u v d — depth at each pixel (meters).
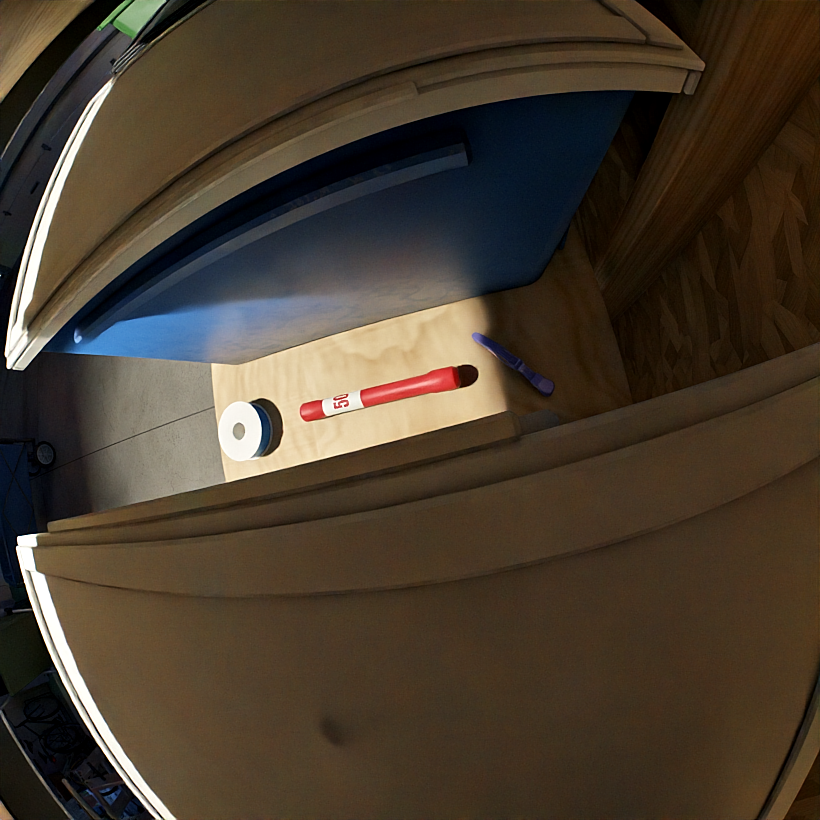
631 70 0.080
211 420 1.165
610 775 0.062
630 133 0.327
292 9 0.116
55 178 0.191
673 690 0.062
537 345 0.380
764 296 0.215
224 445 0.443
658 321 0.450
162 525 0.103
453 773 0.074
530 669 0.073
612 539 0.067
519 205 0.204
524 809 0.067
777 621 0.055
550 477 0.071
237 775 0.094
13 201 1.669
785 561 0.057
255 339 0.376
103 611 0.116
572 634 0.071
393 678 0.081
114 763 0.126
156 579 0.097
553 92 0.098
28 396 1.772
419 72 0.090
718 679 0.058
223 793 0.097
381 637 0.082
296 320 0.349
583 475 0.069
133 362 1.318
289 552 0.084
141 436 1.273
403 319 0.418
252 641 0.092
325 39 0.104
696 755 0.055
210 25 0.144
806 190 0.116
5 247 2.099
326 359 0.440
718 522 0.064
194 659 0.099
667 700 0.062
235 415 0.441
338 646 0.085
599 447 0.073
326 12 0.108
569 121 0.125
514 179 0.174
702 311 0.329
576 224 0.668
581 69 0.085
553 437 0.076
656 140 0.192
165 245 0.157
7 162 1.201
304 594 0.084
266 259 0.212
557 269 0.378
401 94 0.092
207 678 0.097
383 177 0.136
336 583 0.081
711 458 0.062
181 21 0.168
